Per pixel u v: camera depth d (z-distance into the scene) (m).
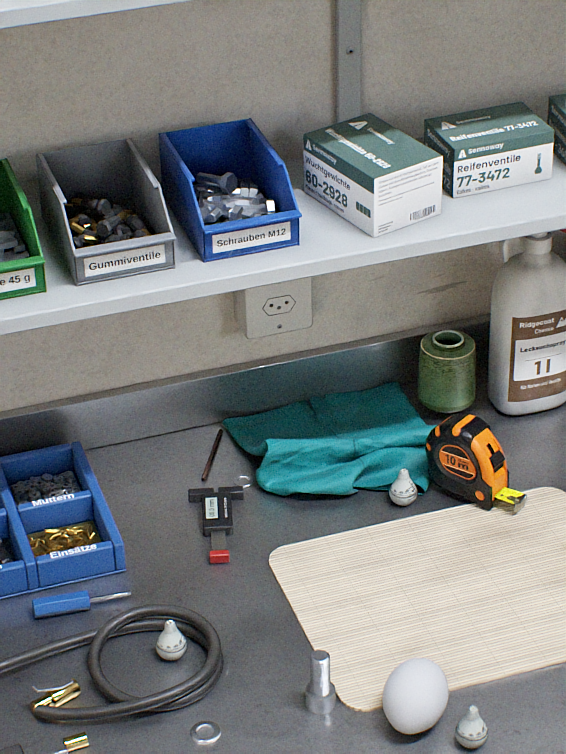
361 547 2.073
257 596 2.014
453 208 2.022
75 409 2.209
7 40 1.961
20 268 1.869
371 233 1.971
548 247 2.183
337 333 2.297
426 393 2.266
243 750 1.822
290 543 2.089
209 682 1.886
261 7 2.035
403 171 1.951
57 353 2.182
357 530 2.099
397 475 2.182
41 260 1.862
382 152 1.982
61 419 2.210
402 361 2.329
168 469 2.210
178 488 2.178
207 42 2.036
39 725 1.857
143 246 1.901
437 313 2.331
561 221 2.011
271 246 1.951
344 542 2.081
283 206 1.982
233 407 2.282
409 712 1.801
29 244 1.925
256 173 2.059
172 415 2.259
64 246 1.921
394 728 1.843
